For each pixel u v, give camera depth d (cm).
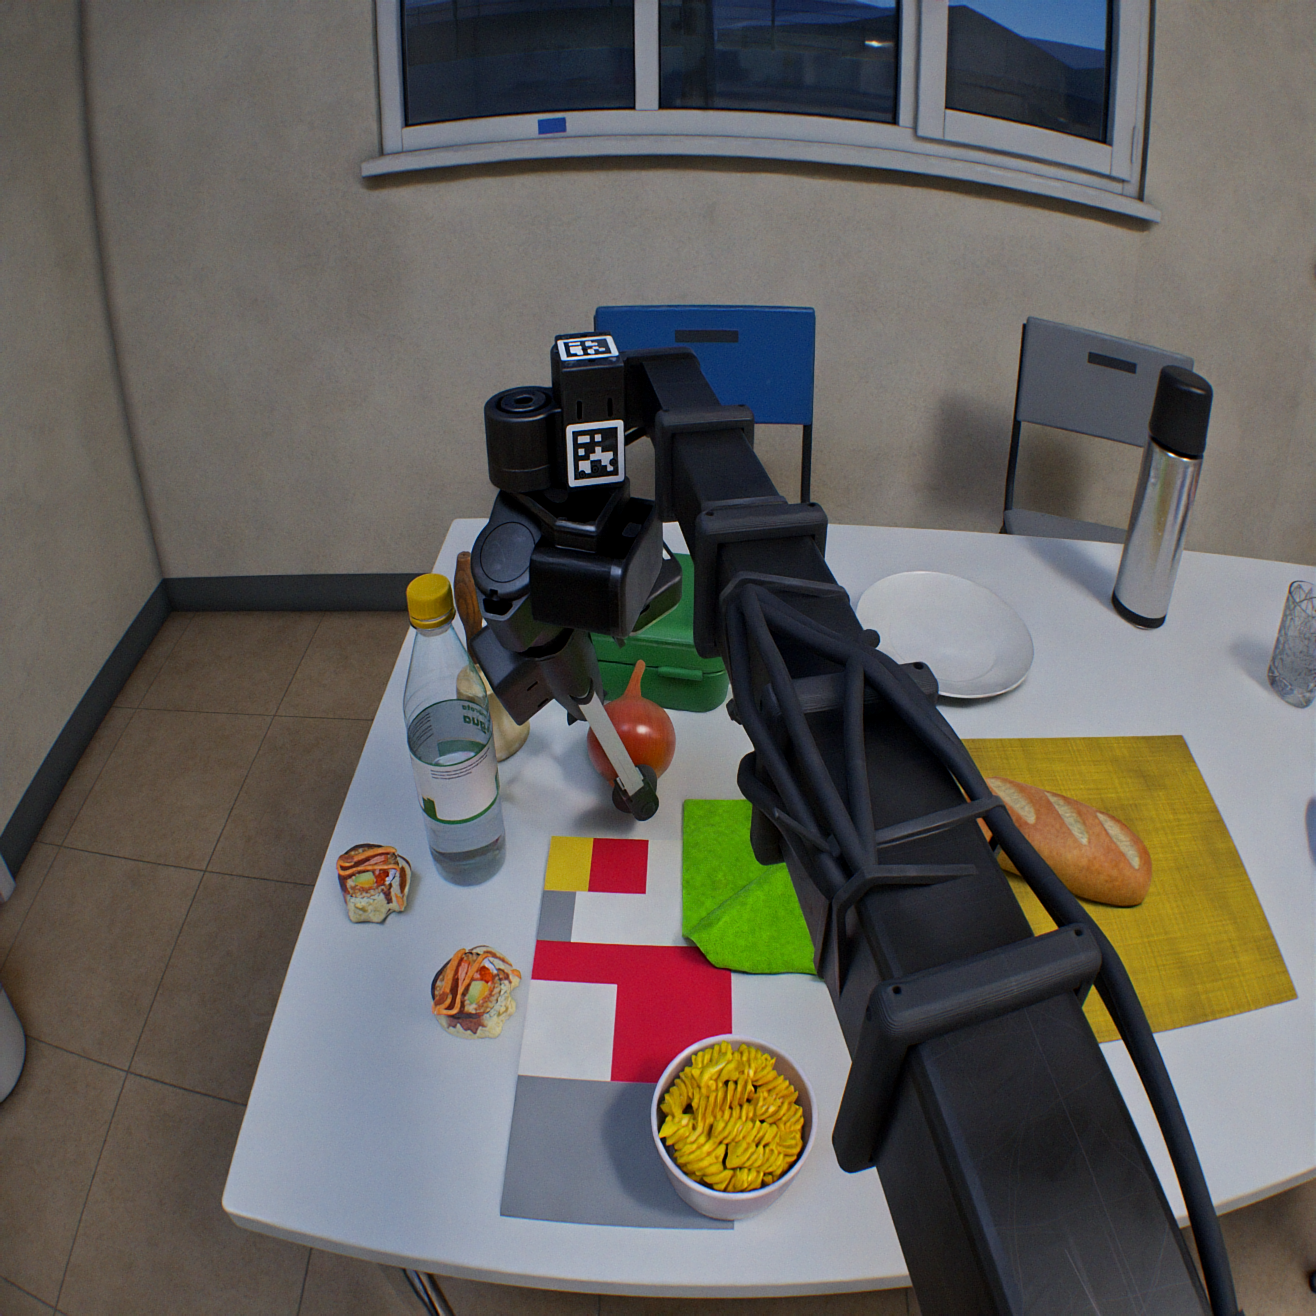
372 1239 46.6
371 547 223.2
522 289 188.6
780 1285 45.4
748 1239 47.5
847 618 29.1
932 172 165.3
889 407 198.7
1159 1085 15.4
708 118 169.7
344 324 192.8
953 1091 16.2
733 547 32.4
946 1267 15.1
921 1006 17.1
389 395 202.0
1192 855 67.3
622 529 46.4
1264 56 139.2
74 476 181.4
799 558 31.8
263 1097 53.2
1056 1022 17.2
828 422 201.7
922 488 208.6
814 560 31.7
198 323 191.4
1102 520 209.0
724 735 81.1
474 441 207.8
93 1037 132.1
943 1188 15.4
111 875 161.7
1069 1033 16.9
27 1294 91.7
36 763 168.9
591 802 75.0
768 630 26.5
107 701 201.2
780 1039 58.1
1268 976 56.7
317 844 171.7
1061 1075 16.2
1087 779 75.1
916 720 23.7
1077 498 206.5
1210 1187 45.1
